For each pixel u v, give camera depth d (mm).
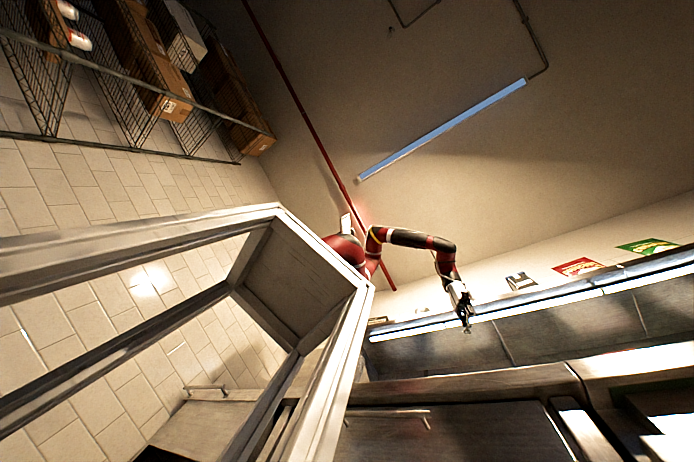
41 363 601
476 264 1685
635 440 239
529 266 1321
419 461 317
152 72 960
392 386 447
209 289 477
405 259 1952
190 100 1027
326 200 2105
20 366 565
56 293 693
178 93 1041
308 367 1485
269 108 2082
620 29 1089
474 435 313
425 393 397
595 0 1097
